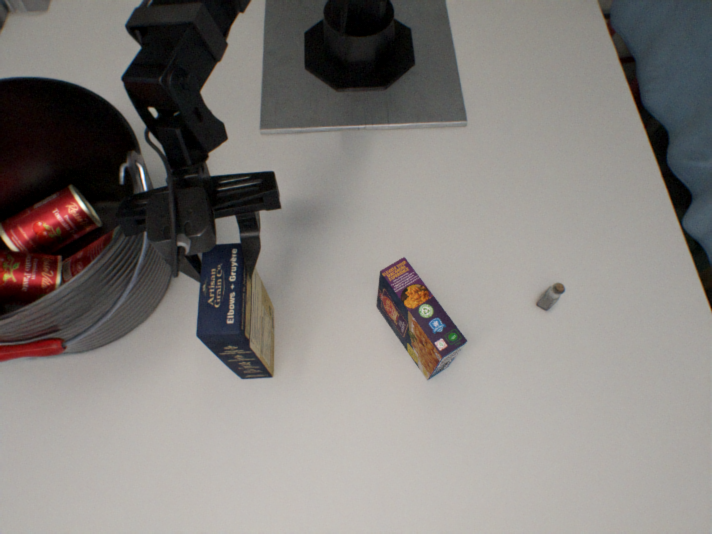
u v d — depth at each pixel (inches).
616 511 23.72
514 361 26.78
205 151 16.84
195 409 25.80
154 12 16.05
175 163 17.16
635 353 26.94
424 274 28.95
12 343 22.22
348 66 34.07
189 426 25.44
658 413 25.61
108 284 21.55
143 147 32.90
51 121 25.52
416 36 36.44
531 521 23.56
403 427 25.38
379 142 32.99
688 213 30.09
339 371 26.60
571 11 38.17
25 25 37.78
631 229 30.15
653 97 33.18
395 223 30.39
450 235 30.03
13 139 25.91
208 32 16.04
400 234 30.07
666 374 26.45
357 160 32.38
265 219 30.55
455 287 28.60
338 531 23.42
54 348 21.70
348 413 25.68
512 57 36.17
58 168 28.15
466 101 34.44
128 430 25.37
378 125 33.01
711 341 27.20
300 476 24.43
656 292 28.42
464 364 26.72
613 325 27.61
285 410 25.76
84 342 24.97
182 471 24.55
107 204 30.79
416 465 24.62
